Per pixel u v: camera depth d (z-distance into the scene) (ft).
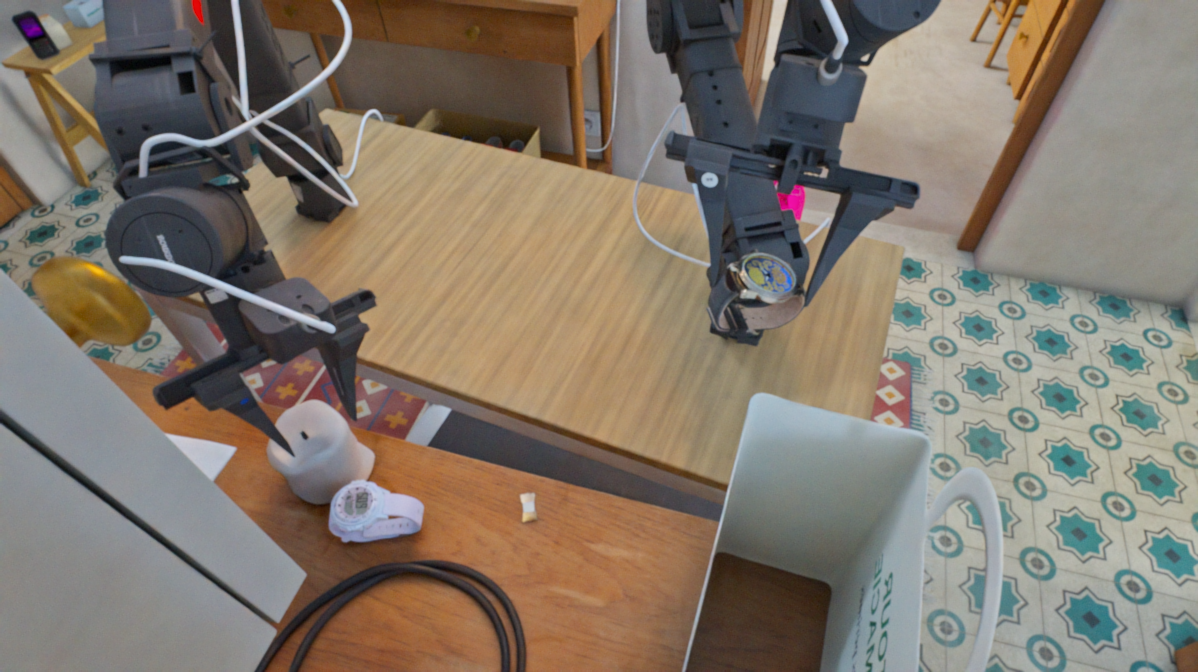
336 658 1.782
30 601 0.494
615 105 6.478
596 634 1.821
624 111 6.501
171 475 0.606
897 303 6.458
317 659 1.780
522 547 1.980
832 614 1.816
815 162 1.448
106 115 1.317
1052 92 5.514
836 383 2.219
